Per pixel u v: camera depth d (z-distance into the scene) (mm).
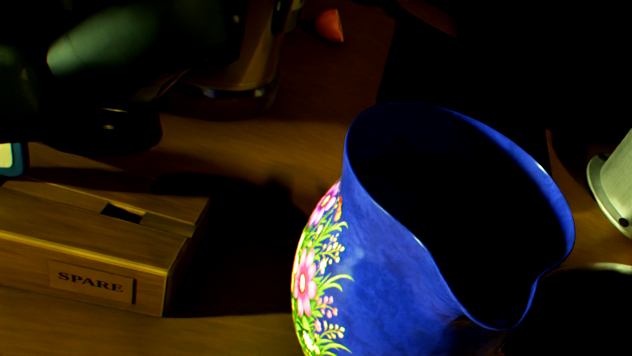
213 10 68
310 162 328
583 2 603
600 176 526
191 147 287
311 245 192
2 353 186
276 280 263
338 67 411
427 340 188
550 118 563
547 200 236
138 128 78
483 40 486
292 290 209
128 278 203
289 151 325
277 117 338
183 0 64
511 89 482
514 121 487
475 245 276
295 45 399
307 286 193
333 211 187
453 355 199
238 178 291
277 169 310
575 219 457
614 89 634
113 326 211
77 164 212
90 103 71
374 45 462
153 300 213
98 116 72
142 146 82
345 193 176
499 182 246
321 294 188
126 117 74
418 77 444
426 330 185
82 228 197
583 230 453
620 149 507
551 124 555
